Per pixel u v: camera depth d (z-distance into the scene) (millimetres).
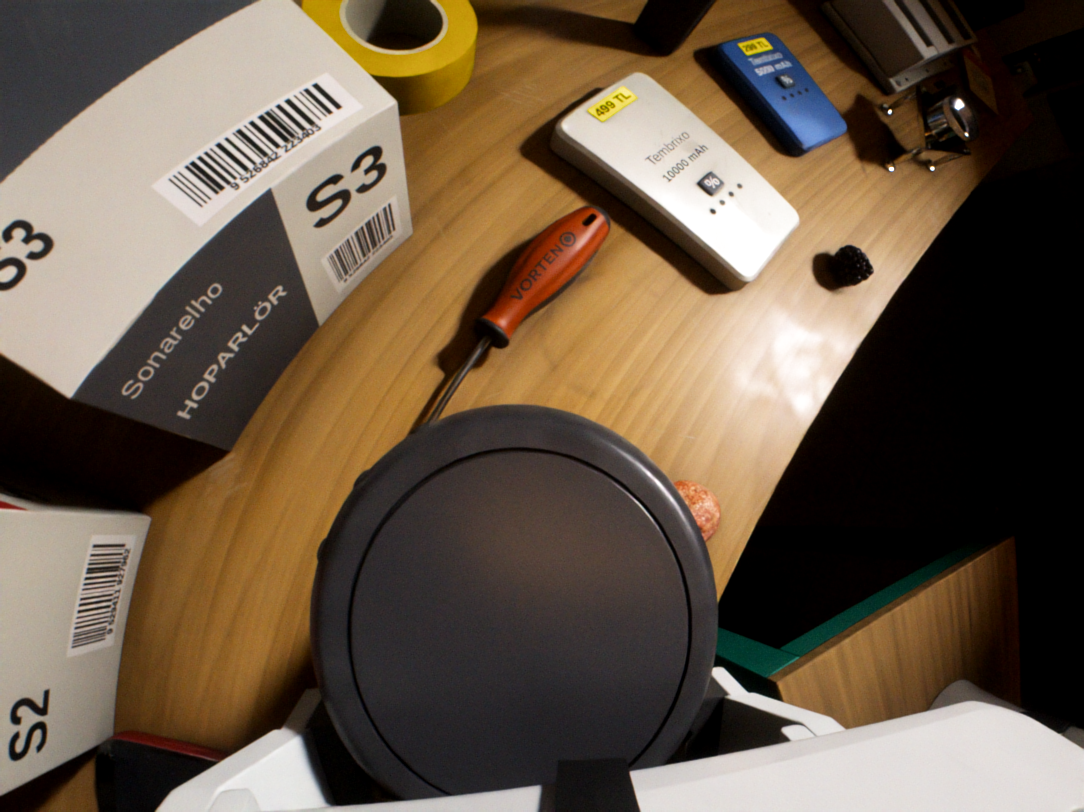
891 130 224
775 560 1258
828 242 221
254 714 55
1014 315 2039
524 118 71
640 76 88
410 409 94
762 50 120
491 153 71
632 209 133
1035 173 1337
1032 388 2317
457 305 94
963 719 91
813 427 1258
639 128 104
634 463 60
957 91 224
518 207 94
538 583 52
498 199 85
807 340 232
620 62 83
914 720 86
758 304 202
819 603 1421
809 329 231
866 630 374
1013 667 629
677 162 126
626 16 67
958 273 1621
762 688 331
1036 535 2245
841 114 189
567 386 143
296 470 61
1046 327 2238
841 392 1307
